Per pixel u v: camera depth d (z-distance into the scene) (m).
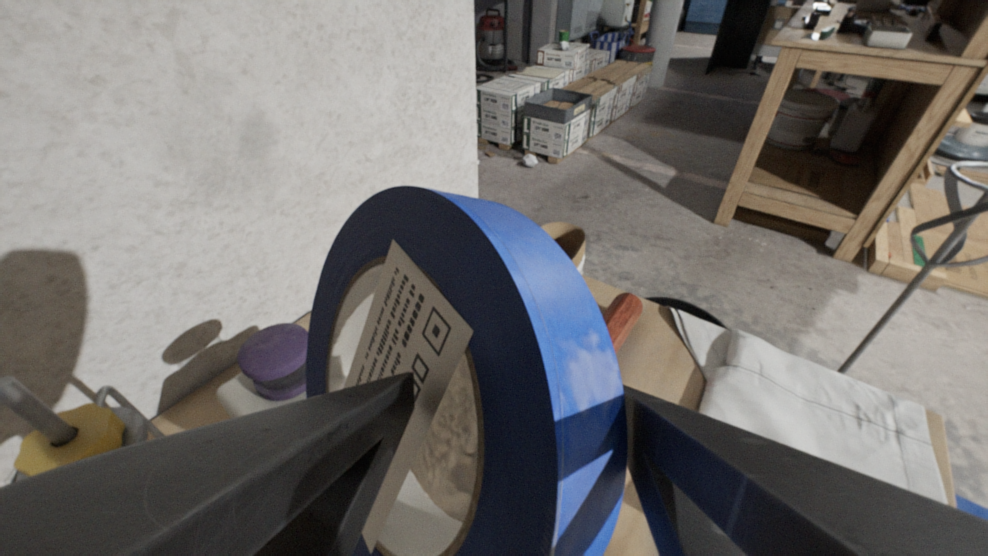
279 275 0.476
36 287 0.308
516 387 0.079
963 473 1.159
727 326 1.599
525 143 2.780
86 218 0.318
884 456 0.373
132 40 0.302
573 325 0.084
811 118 2.216
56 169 0.294
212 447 0.051
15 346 0.310
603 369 0.085
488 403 0.084
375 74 0.484
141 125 0.324
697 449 0.062
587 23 4.807
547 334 0.077
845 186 2.006
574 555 0.079
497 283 0.083
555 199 2.370
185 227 0.377
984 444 1.224
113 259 0.341
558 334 0.080
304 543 0.066
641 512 0.342
